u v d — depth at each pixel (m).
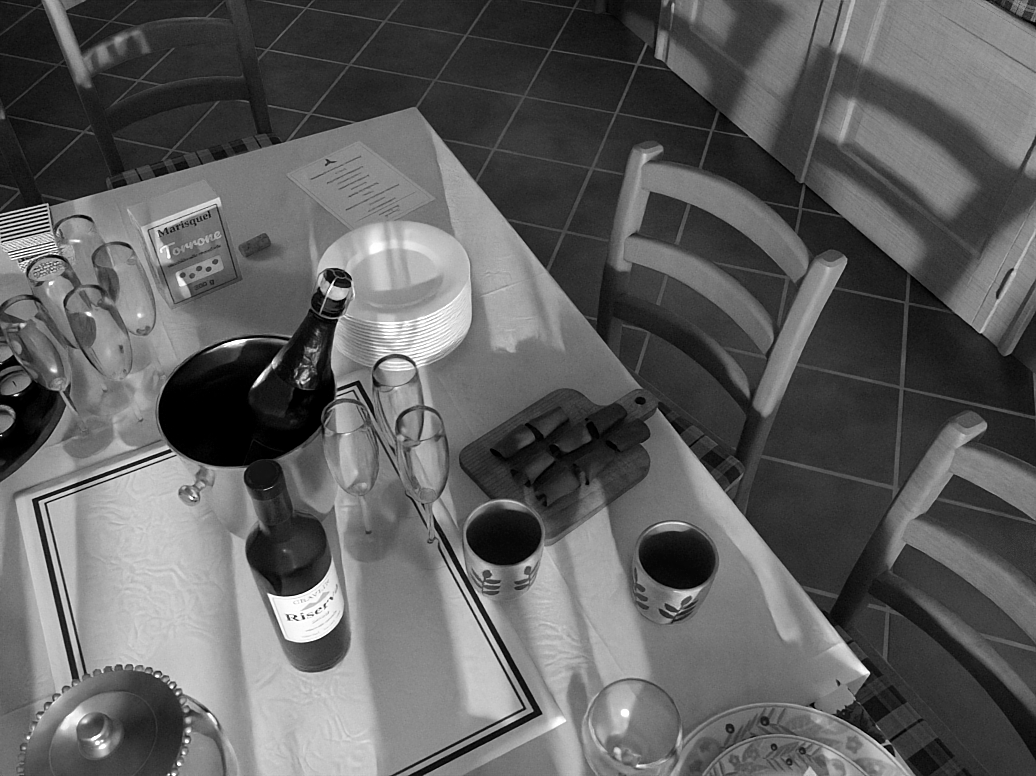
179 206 1.258
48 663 0.995
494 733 0.950
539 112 3.031
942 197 2.344
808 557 1.965
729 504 1.134
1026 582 1.084
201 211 1.270
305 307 1.349
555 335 1.318
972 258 2.321
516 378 1.265
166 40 1.918
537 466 1.129
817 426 2.195
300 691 0.977
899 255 2.539
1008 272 2.239
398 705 0.969
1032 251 2.178
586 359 1.289
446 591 1.054
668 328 1.555
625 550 1.092
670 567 1.069
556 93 3.105
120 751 0.733
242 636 1.017
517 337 1.315
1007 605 1.107
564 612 1.040
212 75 3.154
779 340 1.349
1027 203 2.127
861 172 2.558
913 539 1.176
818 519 2.027
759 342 1.398
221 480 0.962
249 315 1.338
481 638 1.018
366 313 1.198
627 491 1.147
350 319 1.197
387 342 1.215
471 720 0.959
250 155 1.585
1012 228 2.186
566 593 1.055
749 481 1.593
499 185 2.779
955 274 2.387
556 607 1.044
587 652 1.009
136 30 1.880
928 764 1.201
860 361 2.331
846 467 2.118
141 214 1.247
